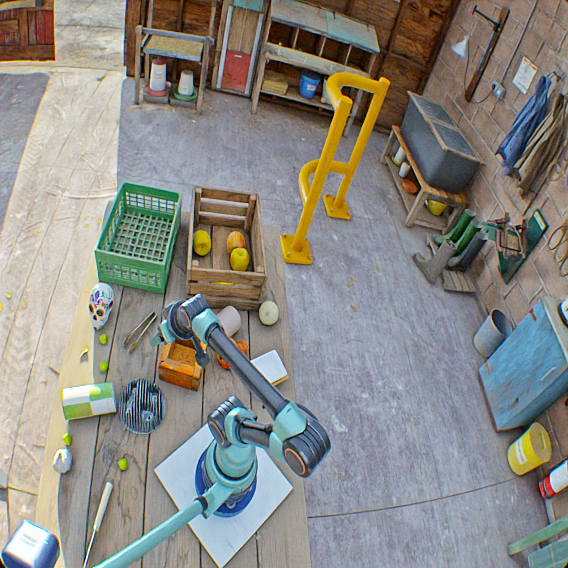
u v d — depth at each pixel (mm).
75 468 851
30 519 1261
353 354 2354
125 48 3574
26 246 2082
